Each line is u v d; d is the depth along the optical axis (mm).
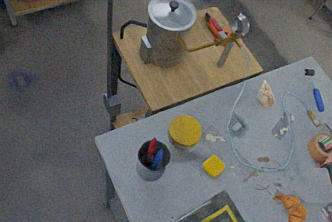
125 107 2172
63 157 1932
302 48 2743
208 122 1165
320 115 1266
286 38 2771
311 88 1330
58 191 1827
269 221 1018
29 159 1890
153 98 1178
